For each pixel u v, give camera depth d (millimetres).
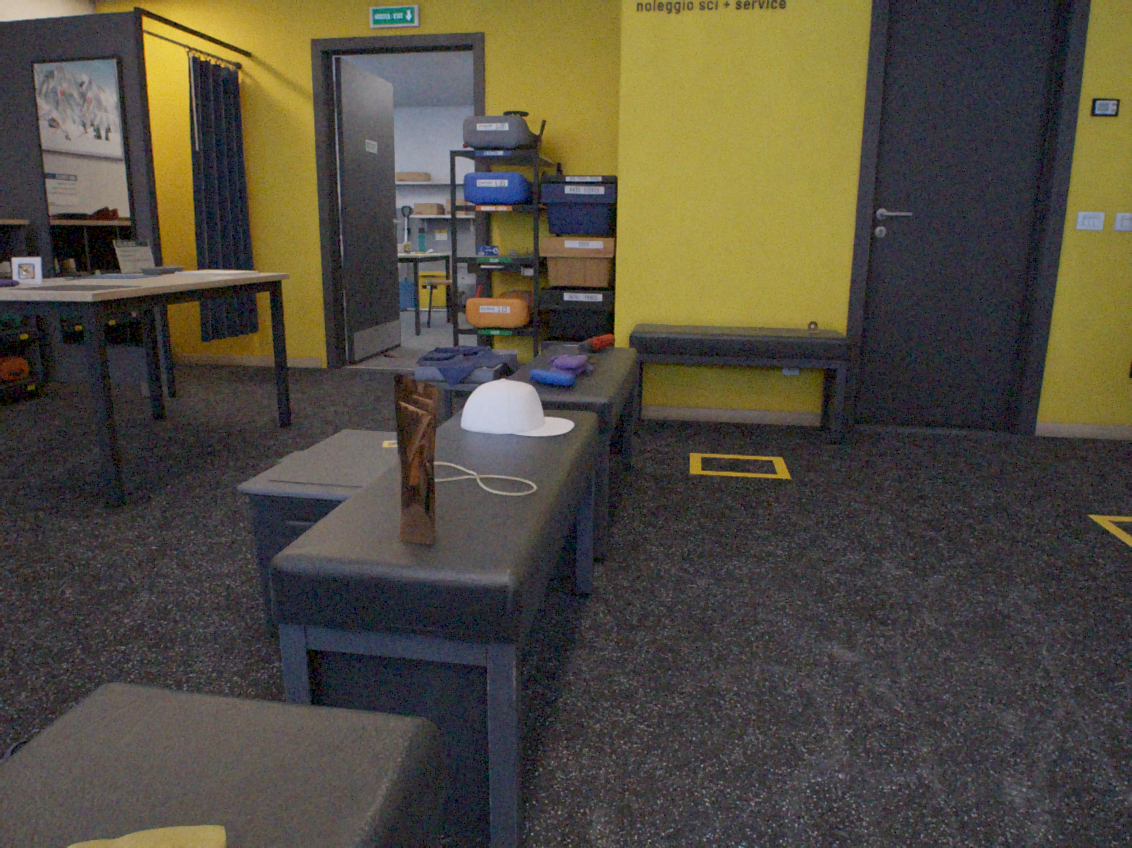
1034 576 2175
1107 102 3394
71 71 4061
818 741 1452
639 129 3733
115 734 663
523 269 4295
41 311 2516
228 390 4651
